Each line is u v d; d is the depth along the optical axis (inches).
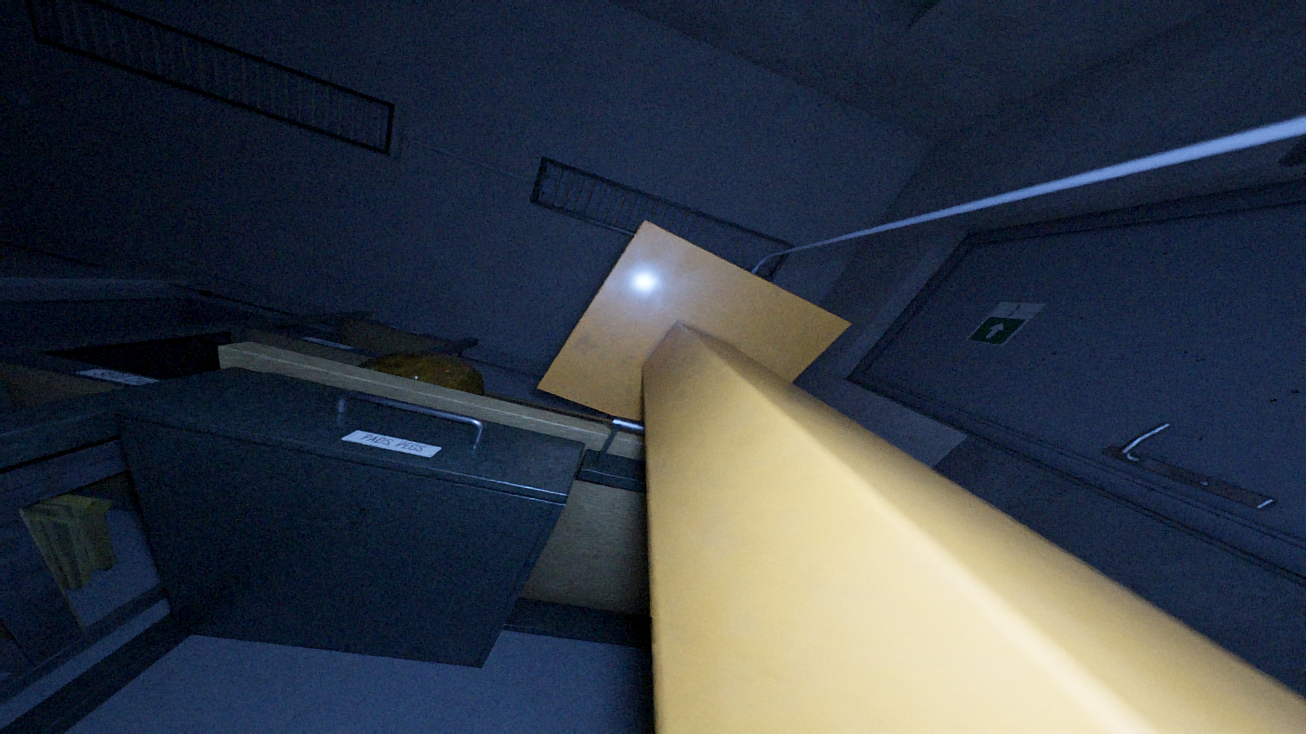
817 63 59.58
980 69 51.54
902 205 71.88
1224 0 35.68
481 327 87.37
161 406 12.14
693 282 16.86
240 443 12.36
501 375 74.34
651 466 8.08
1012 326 45.44
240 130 67.37
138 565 22.40
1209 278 31.43
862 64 56.99
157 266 77.12
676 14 58.27
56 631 16.24
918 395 53.47
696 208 75.40
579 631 24.57
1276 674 19.93
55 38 59.89
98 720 16.12
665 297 17.19
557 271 81.19
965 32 46.82
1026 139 50.84
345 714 18.65
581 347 18.38
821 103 67.08
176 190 71.95
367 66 63.23
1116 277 37.63
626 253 16.17
